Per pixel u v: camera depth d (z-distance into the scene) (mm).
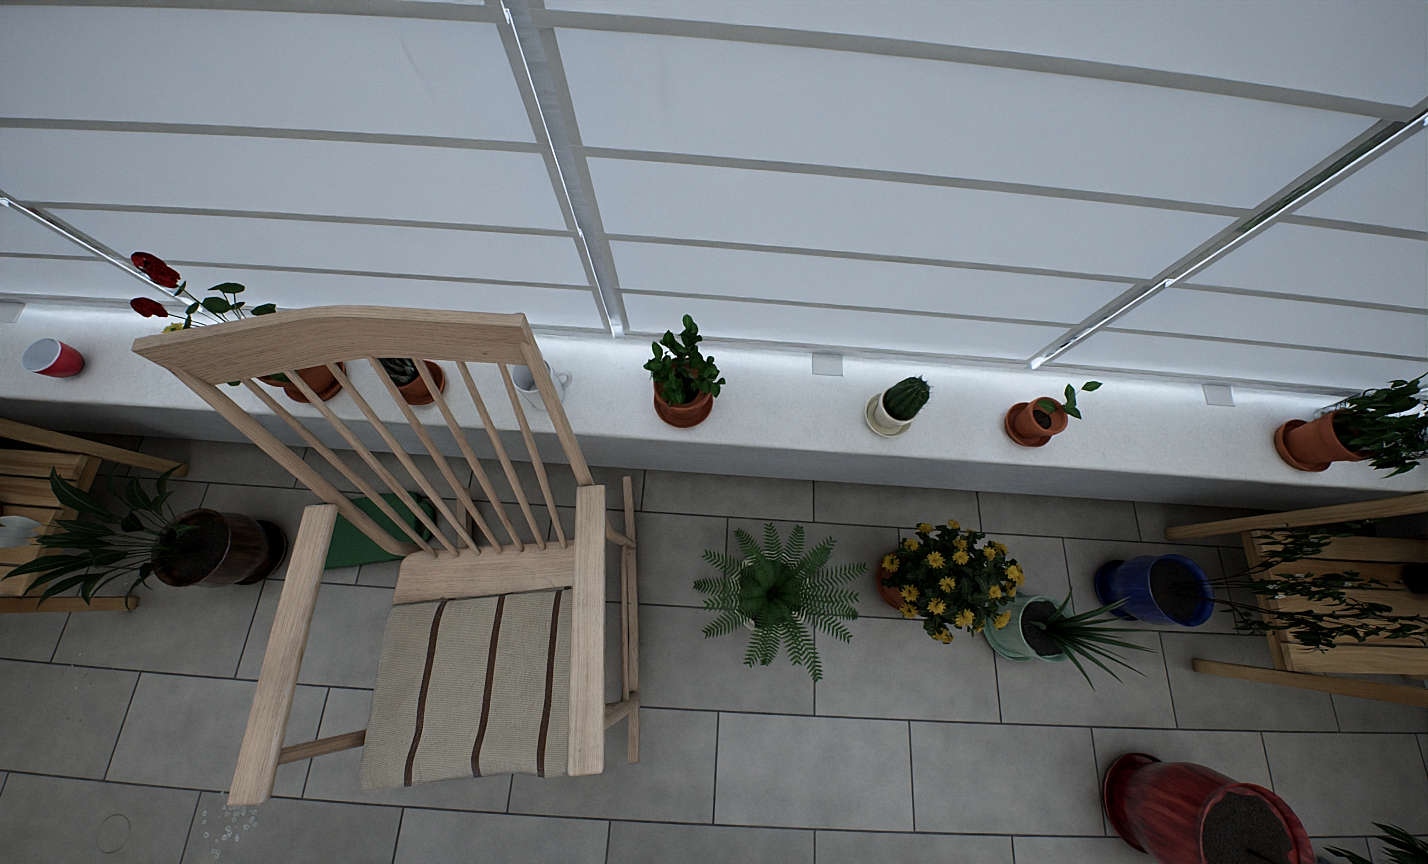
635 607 1362
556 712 907
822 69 432
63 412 1286
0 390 904
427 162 556
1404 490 966
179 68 455
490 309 878
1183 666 1410
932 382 989
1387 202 513
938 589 1087
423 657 943
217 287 745
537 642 964
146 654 1308
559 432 764
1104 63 399
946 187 548
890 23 385
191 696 1282
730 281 758
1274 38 368
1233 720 1368
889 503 1528
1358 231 556
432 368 947
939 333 867
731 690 1345
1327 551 1247
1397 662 1164
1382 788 1323
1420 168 470
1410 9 338
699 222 627
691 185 570
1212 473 953
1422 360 830
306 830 1202
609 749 1289
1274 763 1336
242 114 503
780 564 1159
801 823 1253
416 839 1208
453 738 885
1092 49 390
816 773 1290
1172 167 499
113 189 615
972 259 662
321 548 820
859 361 997
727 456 1327
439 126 510
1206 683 1397
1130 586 1332
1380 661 1164
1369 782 1327
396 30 417
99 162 572
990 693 1368
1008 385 994
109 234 718
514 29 414
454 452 1465
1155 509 1558
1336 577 1036
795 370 984
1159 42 380
